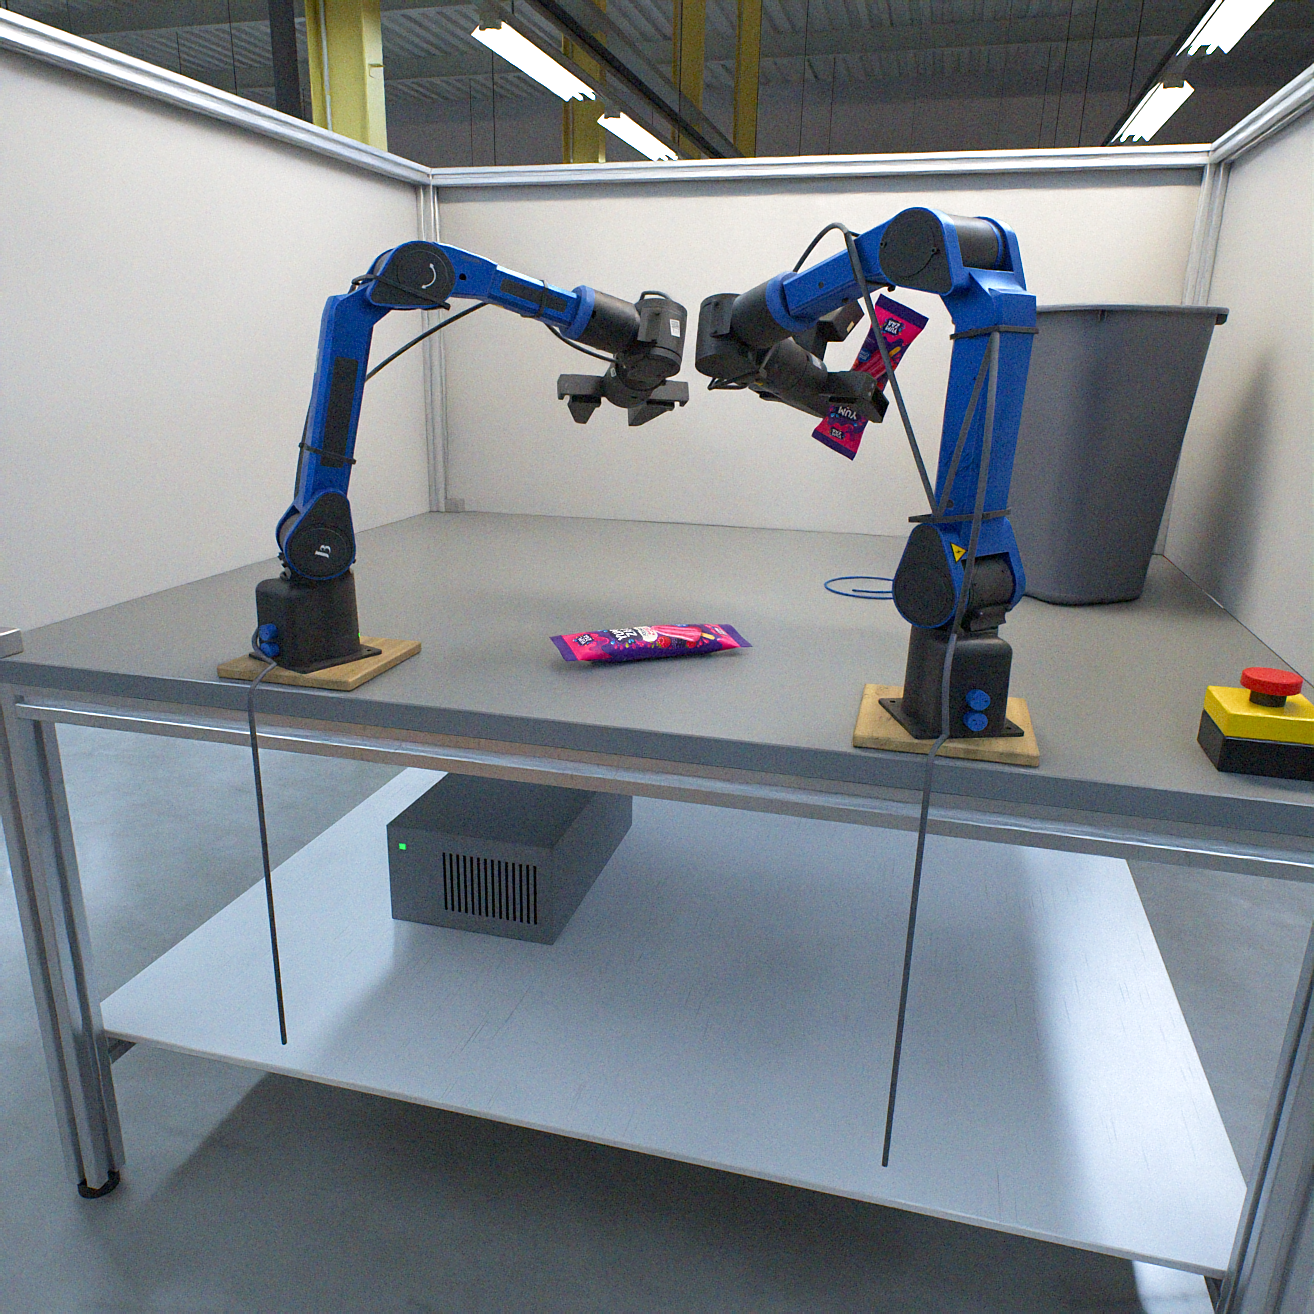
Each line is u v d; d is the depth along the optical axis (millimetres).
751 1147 1038
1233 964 1743
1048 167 1537
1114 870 1614
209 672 975
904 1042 1201
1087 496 1235
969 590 784
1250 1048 1530
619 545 1653
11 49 1011
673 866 1604
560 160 20776
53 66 1066
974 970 1344
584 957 1359
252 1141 1322
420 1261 1152
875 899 1516
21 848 1095
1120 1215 963
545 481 1927
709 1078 1136
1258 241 1306
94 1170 1212
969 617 799
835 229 1667
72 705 1027
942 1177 1004
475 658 1032
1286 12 14457
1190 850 763
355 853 1630
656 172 1687
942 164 1573
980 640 791
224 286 1351
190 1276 1130
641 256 1761
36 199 1063
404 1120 1361
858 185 1640
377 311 909
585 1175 1275
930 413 1710
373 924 1430
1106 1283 1137
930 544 782
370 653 992
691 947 1386
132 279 1198
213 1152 1303
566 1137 1336
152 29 15394
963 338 751
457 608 1231
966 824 803
